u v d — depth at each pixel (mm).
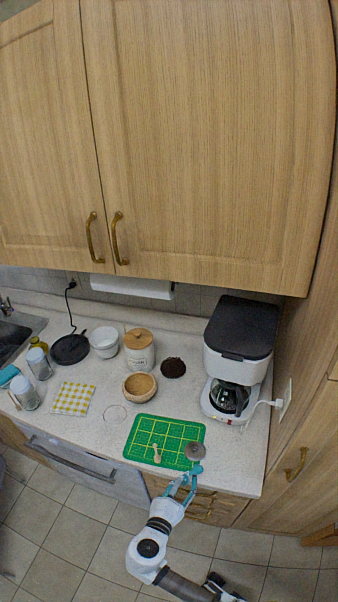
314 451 506
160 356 1123
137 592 954
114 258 731
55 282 1335
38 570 1021
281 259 583
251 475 694
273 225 545
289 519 834
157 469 741
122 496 1220
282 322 992
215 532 1211
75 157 592
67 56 443
